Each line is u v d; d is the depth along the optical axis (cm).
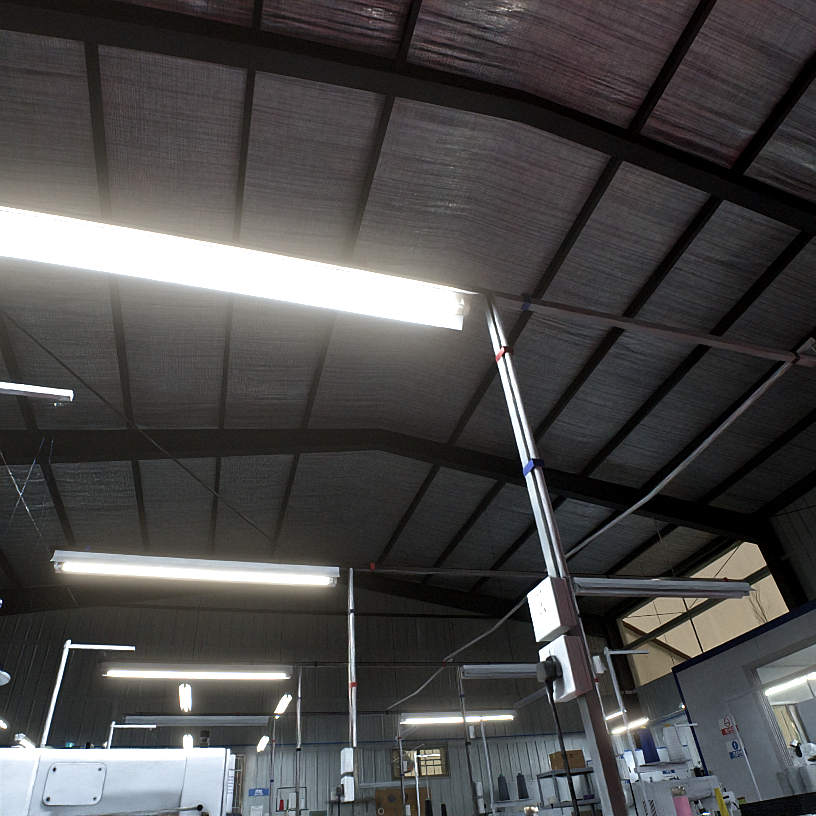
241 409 822.6
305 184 566.9
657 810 271.8
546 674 88.5
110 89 459.6
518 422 122.3
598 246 657.1
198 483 951.2
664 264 663.6
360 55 471.1
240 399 804.4
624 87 526.8
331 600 1271.1
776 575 981.5
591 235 647.9
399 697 1172.4
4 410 718.3
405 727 1147.3
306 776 1043.6
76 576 1121.7
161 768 95.4
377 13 458.8
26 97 446.7
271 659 1156.6
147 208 547.8
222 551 1167.2
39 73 436.3
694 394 830.3
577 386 815.4
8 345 633.3
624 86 526.1
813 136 544.5
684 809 254.5
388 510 1124.8
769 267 661.3
